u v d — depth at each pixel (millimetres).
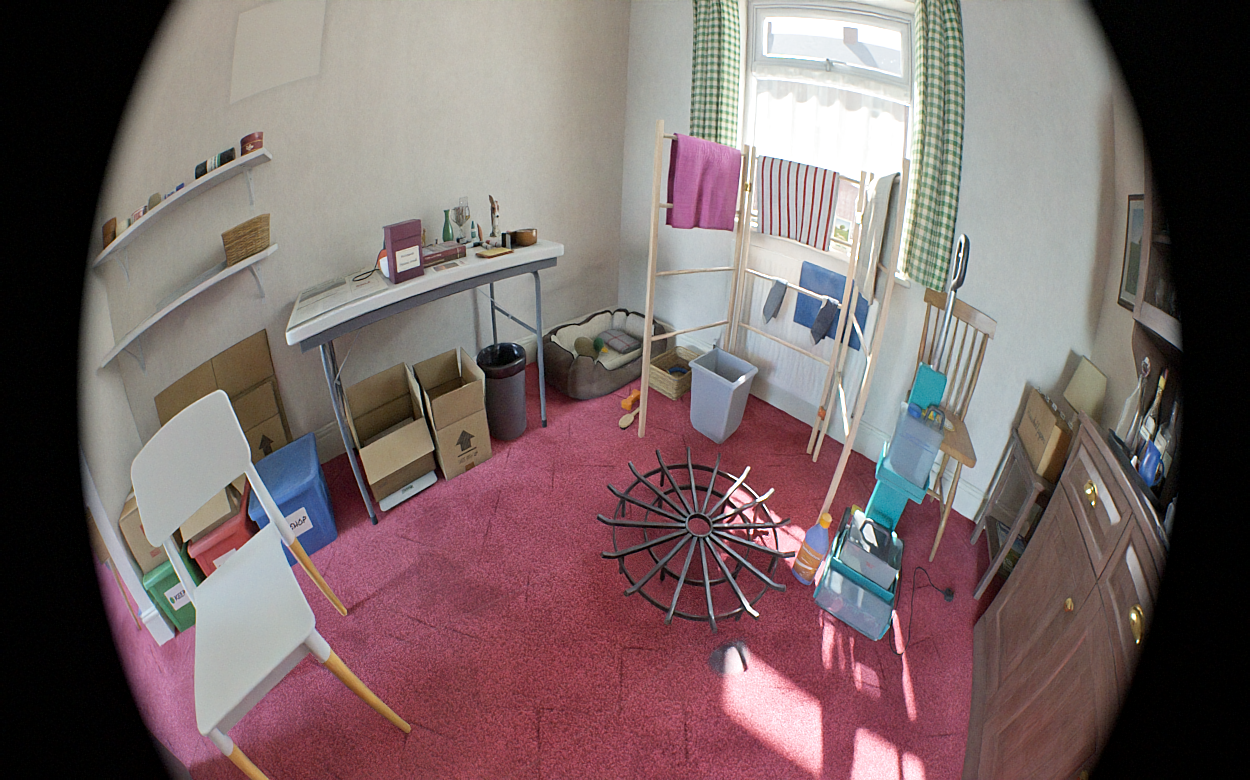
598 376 1948
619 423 1802
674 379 2205
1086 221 412
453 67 1291
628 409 1945
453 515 1271
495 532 1240
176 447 250
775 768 632
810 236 1430
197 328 613
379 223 1308
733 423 1765
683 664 905
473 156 1577
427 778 534
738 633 981
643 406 1702
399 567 1030
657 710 794
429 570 1054
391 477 1247
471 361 1517
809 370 1776
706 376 1683
